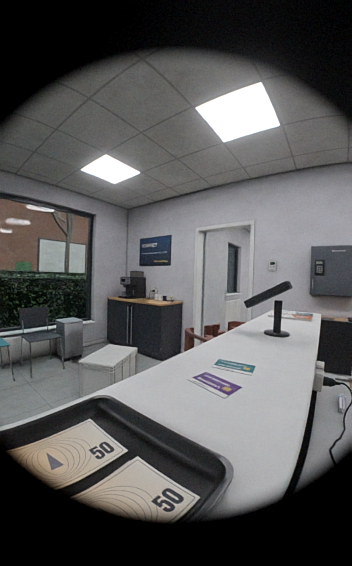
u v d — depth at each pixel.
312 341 0.647
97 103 1.528
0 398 1.843
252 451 0.212
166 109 1.626
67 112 1.599
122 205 4.142
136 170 2.714
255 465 0.192
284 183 2.579
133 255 4.280
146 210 4.053
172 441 0.211
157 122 1.795
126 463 0.188
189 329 2.038
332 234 2.276
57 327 3.040
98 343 3.915
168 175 2.859
